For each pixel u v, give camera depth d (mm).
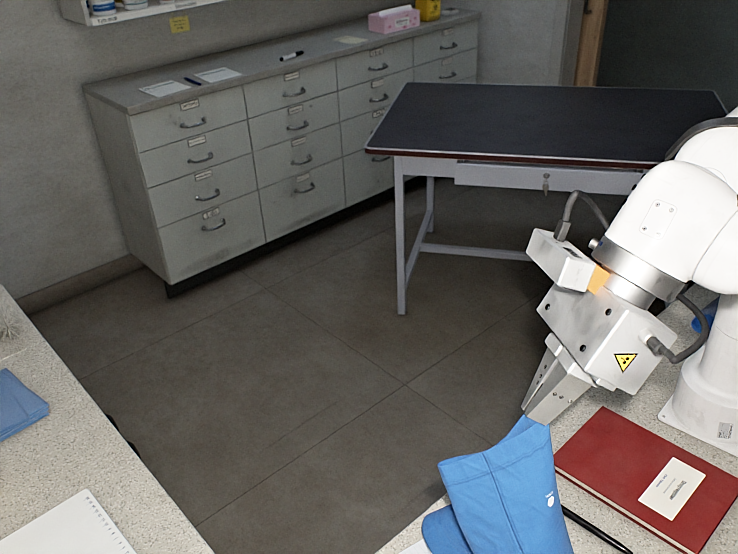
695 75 4297
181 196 2702
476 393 2341
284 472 2084
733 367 897
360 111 3182
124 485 939
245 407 2338
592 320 543
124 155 2627
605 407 1003
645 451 928
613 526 845
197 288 3001
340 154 3203
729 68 4125
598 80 4827
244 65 2795
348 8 3411
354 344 2607
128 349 2650
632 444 939
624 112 2525
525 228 3320
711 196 506
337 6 3360
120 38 2701
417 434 2192
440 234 3310
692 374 966
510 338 2591
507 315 2719
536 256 573
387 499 1979
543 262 554
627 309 507
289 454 2145
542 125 2452
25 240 2762
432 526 793
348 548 1846
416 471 2062
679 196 514
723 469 912
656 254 523
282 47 3024
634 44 4518
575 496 887
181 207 2722
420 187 3777
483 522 648
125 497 921
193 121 2606
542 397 586
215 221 2863
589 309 555
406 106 2705
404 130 2477
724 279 503
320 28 3312
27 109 2570
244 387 2427
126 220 2954
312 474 2072
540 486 616
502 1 3434
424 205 3586
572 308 581
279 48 3011
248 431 2240
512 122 2493
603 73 4775
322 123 3052
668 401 1019
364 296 2883
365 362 2512
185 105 2554
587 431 964
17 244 2746
